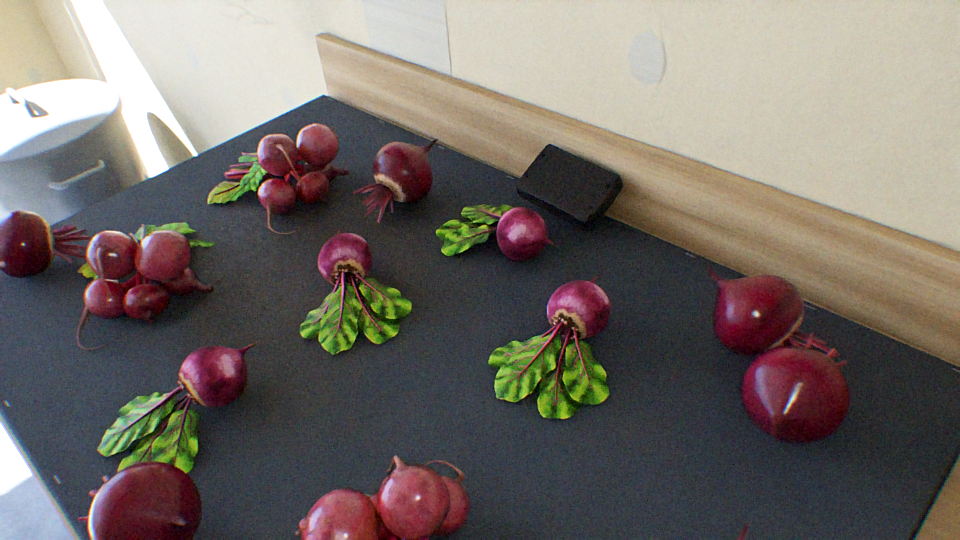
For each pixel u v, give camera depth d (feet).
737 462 1.982
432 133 3.587
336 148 3.130
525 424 2.150
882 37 1.944
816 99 2.164
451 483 1.845
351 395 2.304
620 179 2.785
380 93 3.734
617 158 2.782
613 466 2.009
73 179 5.889
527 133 3.079
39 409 2.386
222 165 3.540
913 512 1.822
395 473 1.694
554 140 2.982
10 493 5.523
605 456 2.037
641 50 2.518
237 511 2.012
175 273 2.588
